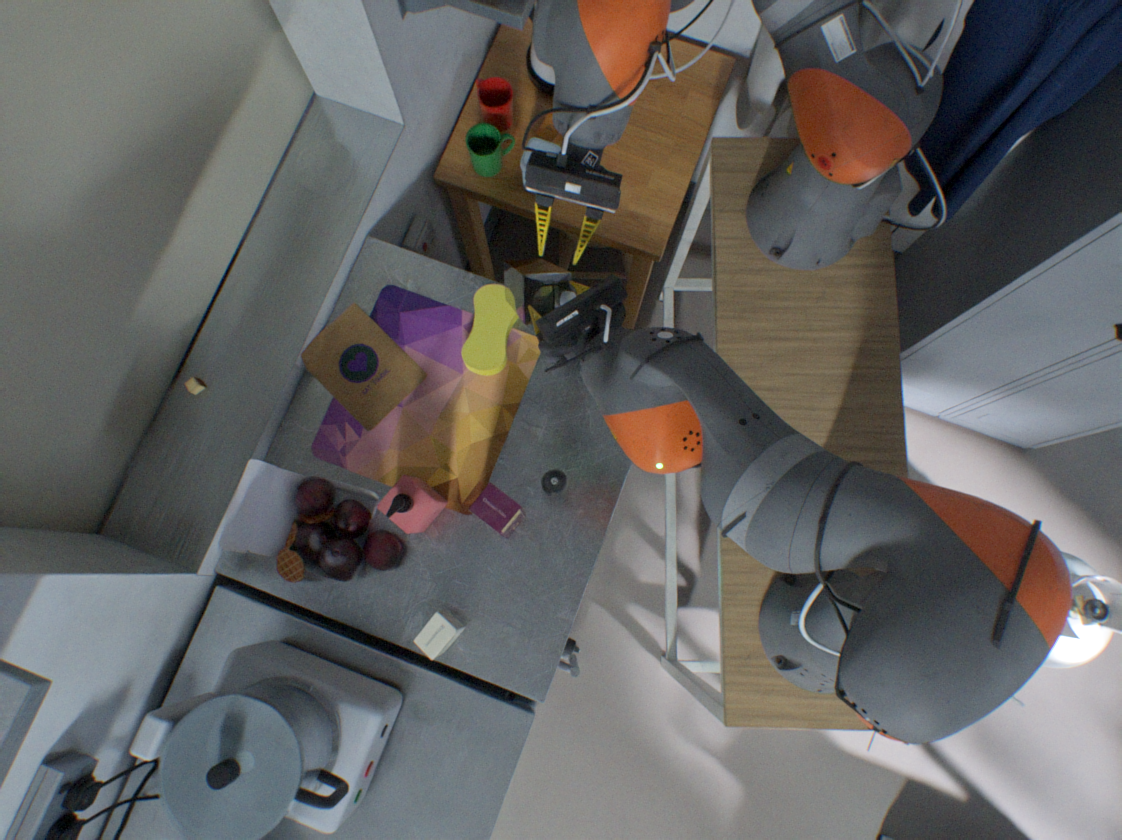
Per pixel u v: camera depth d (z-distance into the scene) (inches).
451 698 52.74
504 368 57.58
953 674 22.86
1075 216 53.32
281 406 56.51
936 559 24.33
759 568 54.79
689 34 70.71
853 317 58.42
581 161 37.78
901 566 25.31
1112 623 73.22
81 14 37.98
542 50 35.17
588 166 37.00
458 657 53.65
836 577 50.70
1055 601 22.92
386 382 57.40
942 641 23.08
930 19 59.70
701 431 30.48
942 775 84.83
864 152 43.84
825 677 48.25
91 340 46.99
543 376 57.59
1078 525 90.07
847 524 26.45
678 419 32.37
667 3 33.48
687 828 84.01
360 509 53.33
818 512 26.87
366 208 58.23
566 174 36.41
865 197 52.22
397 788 51.63
